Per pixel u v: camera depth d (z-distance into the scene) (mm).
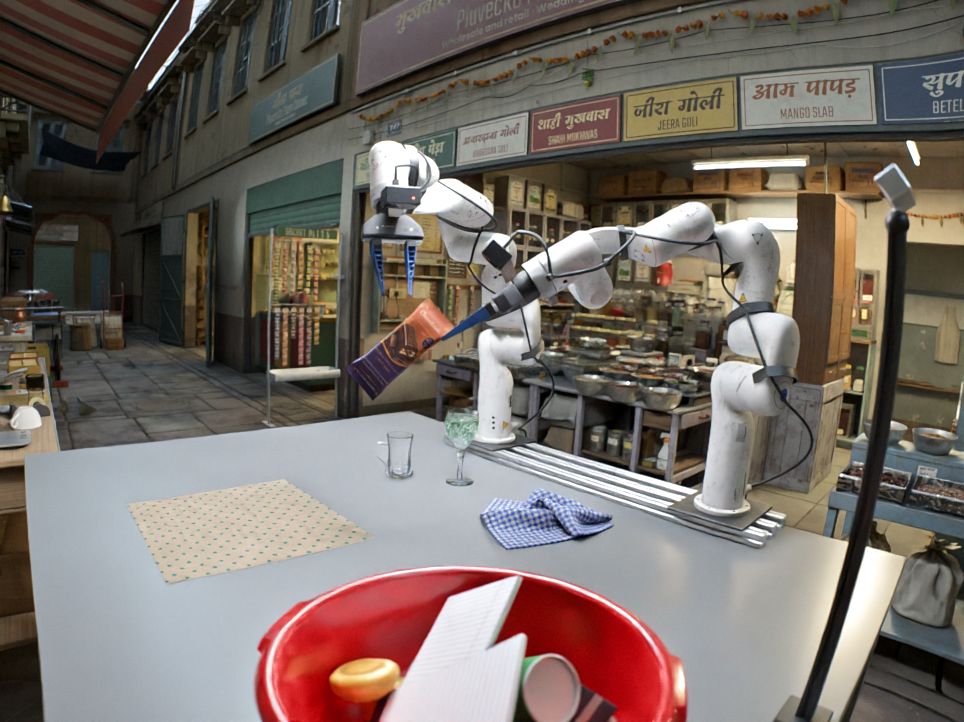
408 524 1133
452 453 1640
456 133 4076
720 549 1041
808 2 2168
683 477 3308
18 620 1425
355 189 5146
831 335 3609
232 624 723
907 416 5707
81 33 1852
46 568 765
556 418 3818
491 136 3808
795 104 2304
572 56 3268
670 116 2815
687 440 3767
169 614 718
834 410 3955
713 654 698
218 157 8202
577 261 1005
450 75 4078
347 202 5252
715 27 2561
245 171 7280
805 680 612
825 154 4119
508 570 677
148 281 12643
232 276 7673
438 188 1316
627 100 3002
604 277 1049
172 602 751
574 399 3771
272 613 767
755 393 1049
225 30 8013
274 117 6360
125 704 519
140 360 8037
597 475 1403
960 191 4124
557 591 646
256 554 942
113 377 6594
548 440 3916
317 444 1643
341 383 5440
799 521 3212
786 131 2368
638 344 4099
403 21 4370
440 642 587
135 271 13713
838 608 513
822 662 520
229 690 583
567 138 3334
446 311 6111
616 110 3062
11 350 3034
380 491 1306
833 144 4665
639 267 6663
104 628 650
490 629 535
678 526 1159
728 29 2509
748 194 5649
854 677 601
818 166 4981
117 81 2317
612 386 3321
